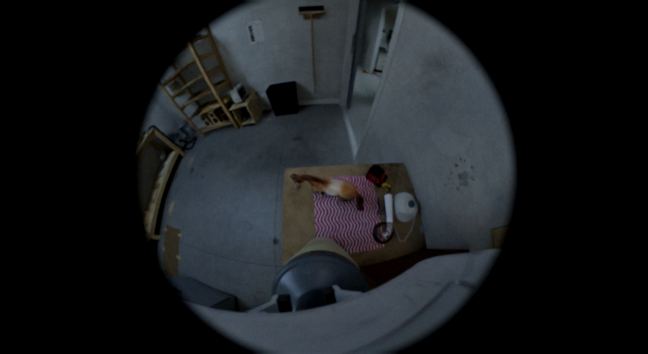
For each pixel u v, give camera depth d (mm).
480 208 158
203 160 1431
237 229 1025
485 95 106
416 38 224
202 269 749
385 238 340
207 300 425
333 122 1726
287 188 451
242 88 1340
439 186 313
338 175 478
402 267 239
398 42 321
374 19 1699
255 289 761
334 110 1876
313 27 852
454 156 246
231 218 1073
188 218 1003
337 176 476
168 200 1072
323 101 1928
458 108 198
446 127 258
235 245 946
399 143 537
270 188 1247
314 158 1425
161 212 955
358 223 394
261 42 911
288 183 461
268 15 614
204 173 1322
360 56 3392
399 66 388
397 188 453
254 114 1631
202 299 405
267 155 1447
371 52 2575
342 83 1553
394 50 366
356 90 2284
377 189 452
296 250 352
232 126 1765
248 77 1317
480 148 157
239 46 862
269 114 1856
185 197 1131
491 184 132
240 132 1673
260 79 1402
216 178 1289
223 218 1063
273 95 1451
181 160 1450
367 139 958
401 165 505
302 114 1822
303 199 433
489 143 130
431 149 339
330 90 1749
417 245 346
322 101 1927
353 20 724
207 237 938
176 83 809
